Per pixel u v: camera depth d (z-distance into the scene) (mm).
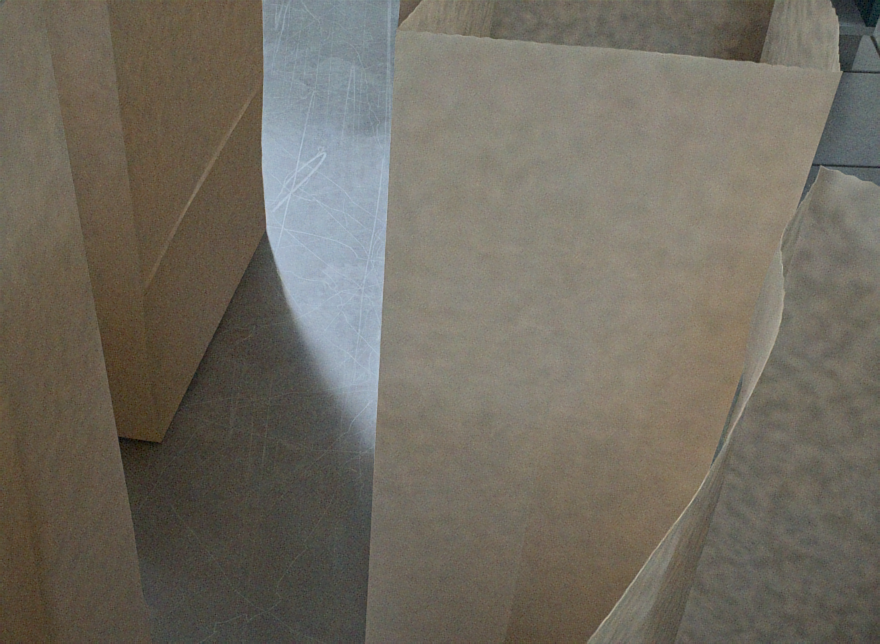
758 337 229
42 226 302
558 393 347
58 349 327
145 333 511
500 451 366
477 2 331
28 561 338
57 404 335
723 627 337
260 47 587
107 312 510
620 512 377
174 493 538
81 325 340
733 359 324
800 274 258
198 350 586
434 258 314
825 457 286
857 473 284
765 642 330
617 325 323
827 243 251
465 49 272
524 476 376
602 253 306
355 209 679
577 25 434
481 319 327
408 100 282
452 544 400
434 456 368
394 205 303
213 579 509
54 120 300
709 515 300
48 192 303
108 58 422
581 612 416
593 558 396
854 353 264
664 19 428
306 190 688
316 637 493
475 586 416
